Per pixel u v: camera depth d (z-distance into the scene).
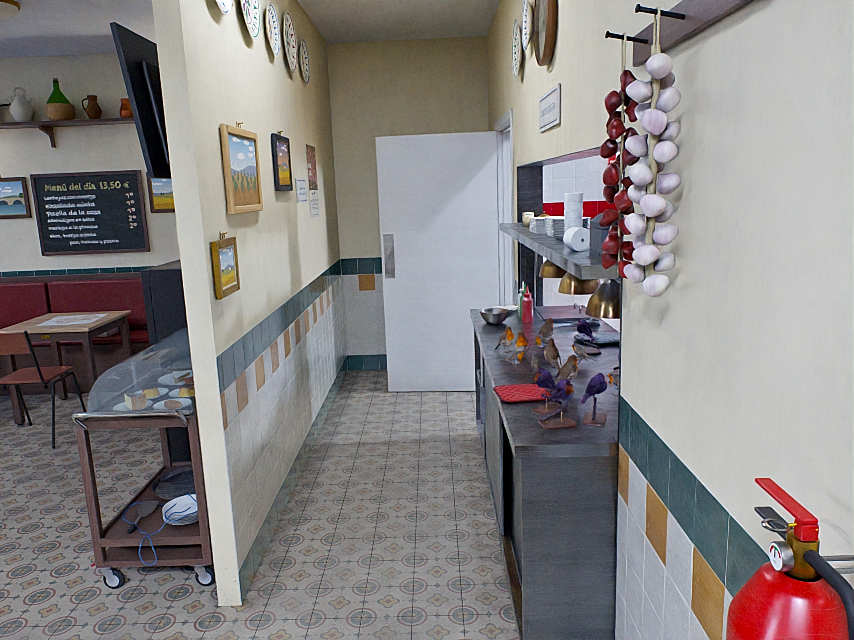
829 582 0.704
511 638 2.435
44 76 5.660
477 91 5.639
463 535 3.166
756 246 1.059
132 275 5.932
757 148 1.044
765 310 1.037
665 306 1.486
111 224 5.878
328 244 5.292
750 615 0.773
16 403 4.951
